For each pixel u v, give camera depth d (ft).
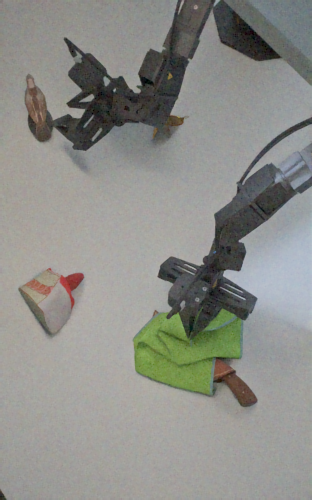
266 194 3.761
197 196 4.792
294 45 1.440
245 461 4.072
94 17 5.457
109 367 4.318
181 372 4.252
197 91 5.148
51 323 4.321
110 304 4.486
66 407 4.224
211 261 3.757
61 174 4.887
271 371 4.285
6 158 4.950
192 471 4.056
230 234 3.804
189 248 4.634
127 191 4.820
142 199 4.792
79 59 4.271
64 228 4.715
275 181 3.726
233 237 3.821
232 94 5.130
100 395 4.249
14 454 4.118
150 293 4.511
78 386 4.274
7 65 5.285
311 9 1.478
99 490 4.025
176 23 4.209
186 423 4.169
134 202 4.784
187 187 4.822
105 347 4.371
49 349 4.374
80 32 5.399
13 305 4.498
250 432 4.139
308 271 4.548
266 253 4.607
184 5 4.186
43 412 4.214
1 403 4.242
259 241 4.643
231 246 3.847
